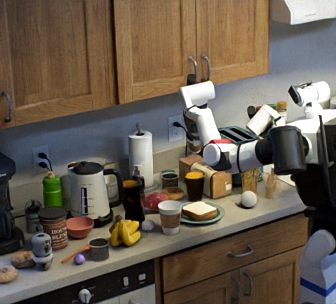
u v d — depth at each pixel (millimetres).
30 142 3343
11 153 3312
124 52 3070
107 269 2935
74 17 2921
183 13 3160
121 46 3055
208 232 3142
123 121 3554
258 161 2751
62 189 3462
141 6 3054
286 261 3450
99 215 3206
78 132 3450
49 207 3056
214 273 3249
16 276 2858
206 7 3209
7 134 3279
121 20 3025
